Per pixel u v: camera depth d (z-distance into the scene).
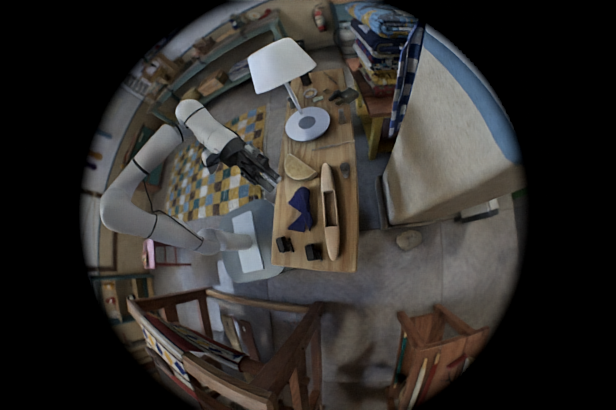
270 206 0.877
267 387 0.252
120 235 1.380
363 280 0.932
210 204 1.432
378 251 0.937
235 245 0.727
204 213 1.442
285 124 0.630
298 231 0.529
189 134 0.327
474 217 0.605
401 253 0.888
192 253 1.431
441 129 0.204
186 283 1.410
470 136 0.134
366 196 1.019
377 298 0.880
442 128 0.200
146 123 1.735
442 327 0.587
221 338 1.163
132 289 1.386
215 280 1.277
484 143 0.110
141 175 0.257
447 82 0.133
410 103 0.288
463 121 0.138
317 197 0.529
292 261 0.517
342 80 0.592
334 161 0.533
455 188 0.211
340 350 0.866
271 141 1.339
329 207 0.508
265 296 1.107
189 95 1.565
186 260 1.453
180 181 1.727
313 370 0.720
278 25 1.052
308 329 0.614
